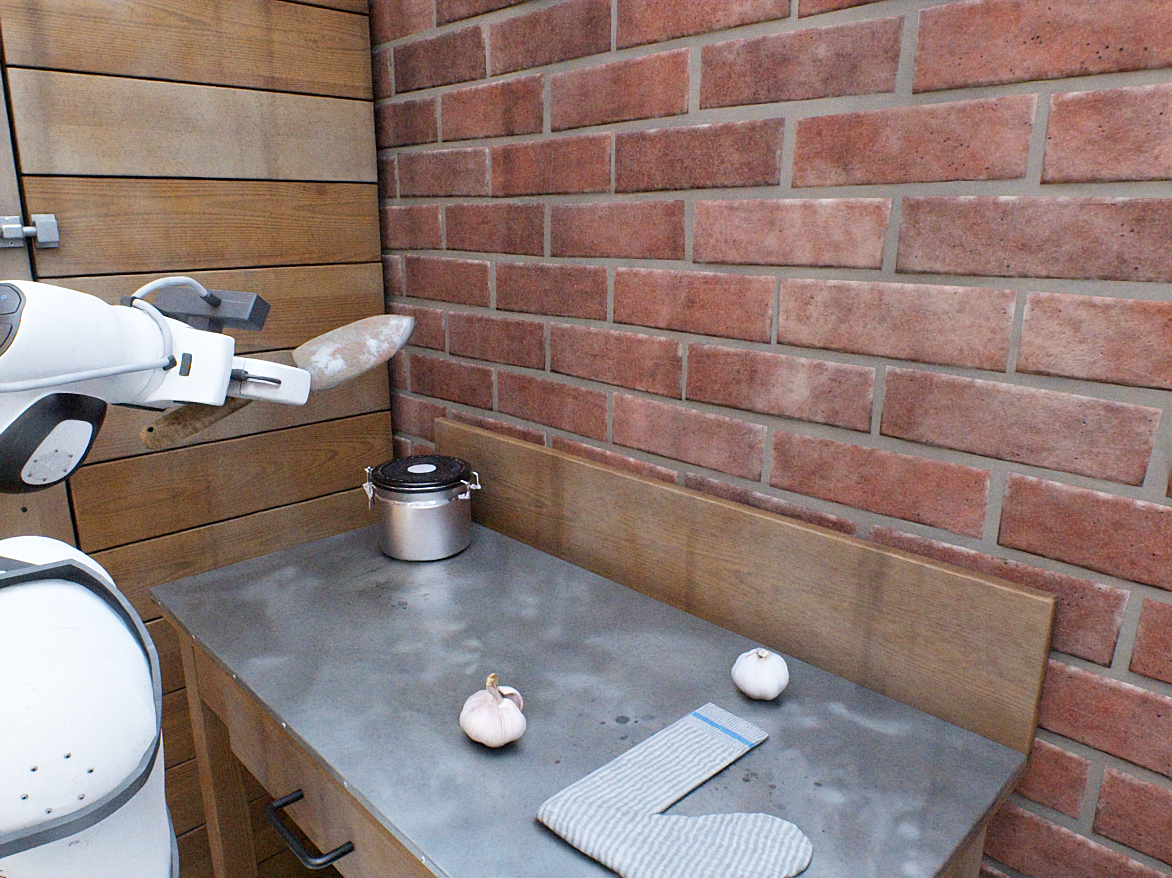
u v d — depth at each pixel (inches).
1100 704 25.80
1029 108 24.37
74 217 38.37
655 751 26.58
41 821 14.93
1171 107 21.82
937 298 27.33
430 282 48.34
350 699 29.81
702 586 35.55
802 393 31.67
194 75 40.81
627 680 31.06
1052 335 24.98
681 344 35.69
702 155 33.02
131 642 17.53
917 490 29.09
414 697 29.95
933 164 26.68
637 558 38.14
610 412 39.61
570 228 39.25
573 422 41.58
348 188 47.75
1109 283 23.73
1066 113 23.63
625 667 31.96
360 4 46.12
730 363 33.86
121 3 37.99
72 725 15.01
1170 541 23.65
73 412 25.94
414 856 23.08
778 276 31.66
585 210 38.34
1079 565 25.59
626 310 37.52
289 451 48.20
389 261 51.16
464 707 27.37
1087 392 24.66
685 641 33.92
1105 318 23.88
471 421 47.80
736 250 32.68
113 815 16.96
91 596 18.47
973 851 27.21
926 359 27.97
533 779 25.54
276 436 47.46
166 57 39.77
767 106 30.69
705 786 25.20
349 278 48.79
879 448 29.91
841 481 31.22
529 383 43.53
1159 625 24.26
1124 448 24.15
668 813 24.05
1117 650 25.29
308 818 29.17
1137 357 23.46
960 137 25.93
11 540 21.17
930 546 29.03
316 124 45.64
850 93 28.27
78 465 27.32
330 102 45.96
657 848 22.14
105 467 41.33
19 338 23.68
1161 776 24.96
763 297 32.23
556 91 38.27
